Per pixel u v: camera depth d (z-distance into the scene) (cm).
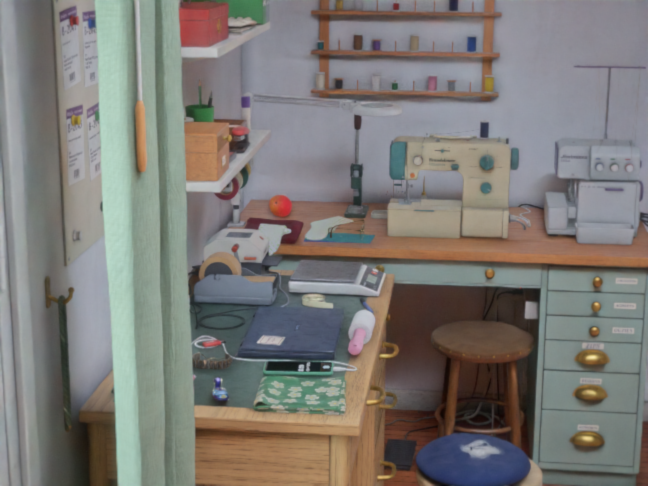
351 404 254.2
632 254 366.6
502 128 420.8
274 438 248.4
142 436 220.5
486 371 442.7
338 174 431.3
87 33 253.0
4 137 210.3
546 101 416.9
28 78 222.2
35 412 227.5
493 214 380.3
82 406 252.9
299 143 430.2
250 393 259.7
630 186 379.4
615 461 383.3
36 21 225.3
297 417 247.6
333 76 423.2
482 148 379.7
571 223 388.9
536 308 381.7
